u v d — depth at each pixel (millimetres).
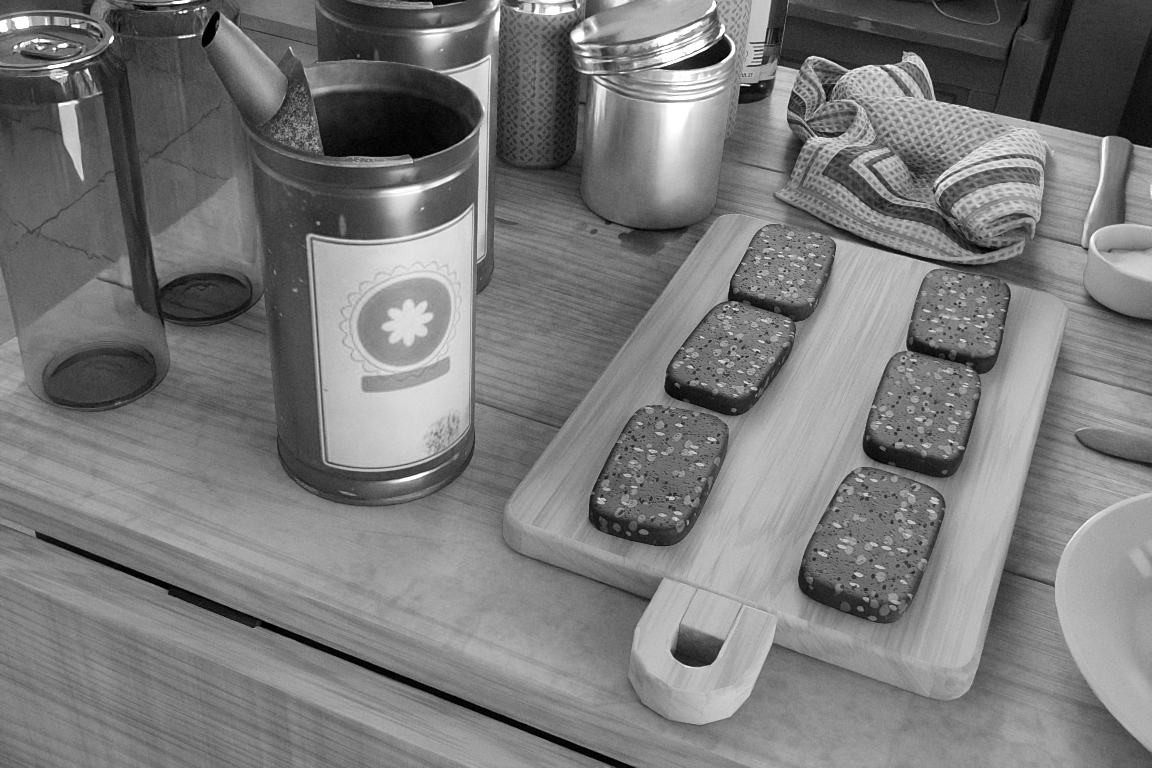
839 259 740
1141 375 696
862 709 507
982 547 558
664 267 756
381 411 552
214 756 583
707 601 524
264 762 568
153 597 569
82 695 602
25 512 589
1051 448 642
